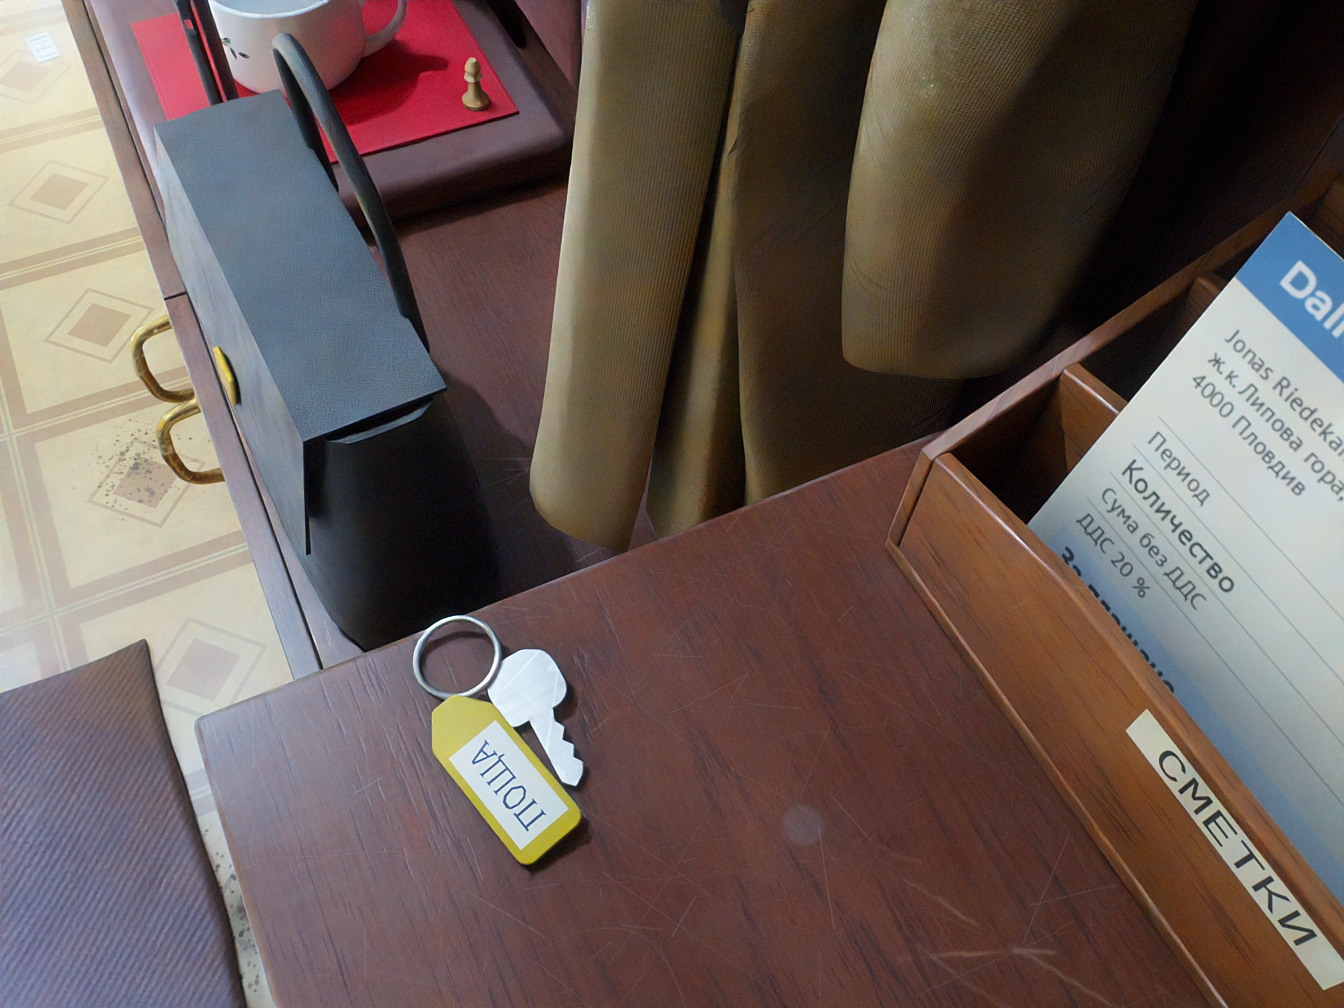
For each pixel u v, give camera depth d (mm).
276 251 653
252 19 884
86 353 1439
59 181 1592
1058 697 332
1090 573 340
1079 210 382
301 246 656
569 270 468
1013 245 390
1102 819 335
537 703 357
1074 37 334
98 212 1565
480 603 751
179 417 933
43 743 1167
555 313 502
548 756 350
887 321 423
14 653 1226
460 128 953
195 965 1063
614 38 378
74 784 1146
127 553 1294
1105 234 405
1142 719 300
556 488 581
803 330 465
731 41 376
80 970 1057
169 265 921
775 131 388
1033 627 330
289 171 687
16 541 1296
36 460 1353
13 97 1677
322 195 677
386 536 653
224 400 854
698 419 512
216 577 1282
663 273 454
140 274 1510
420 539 669
